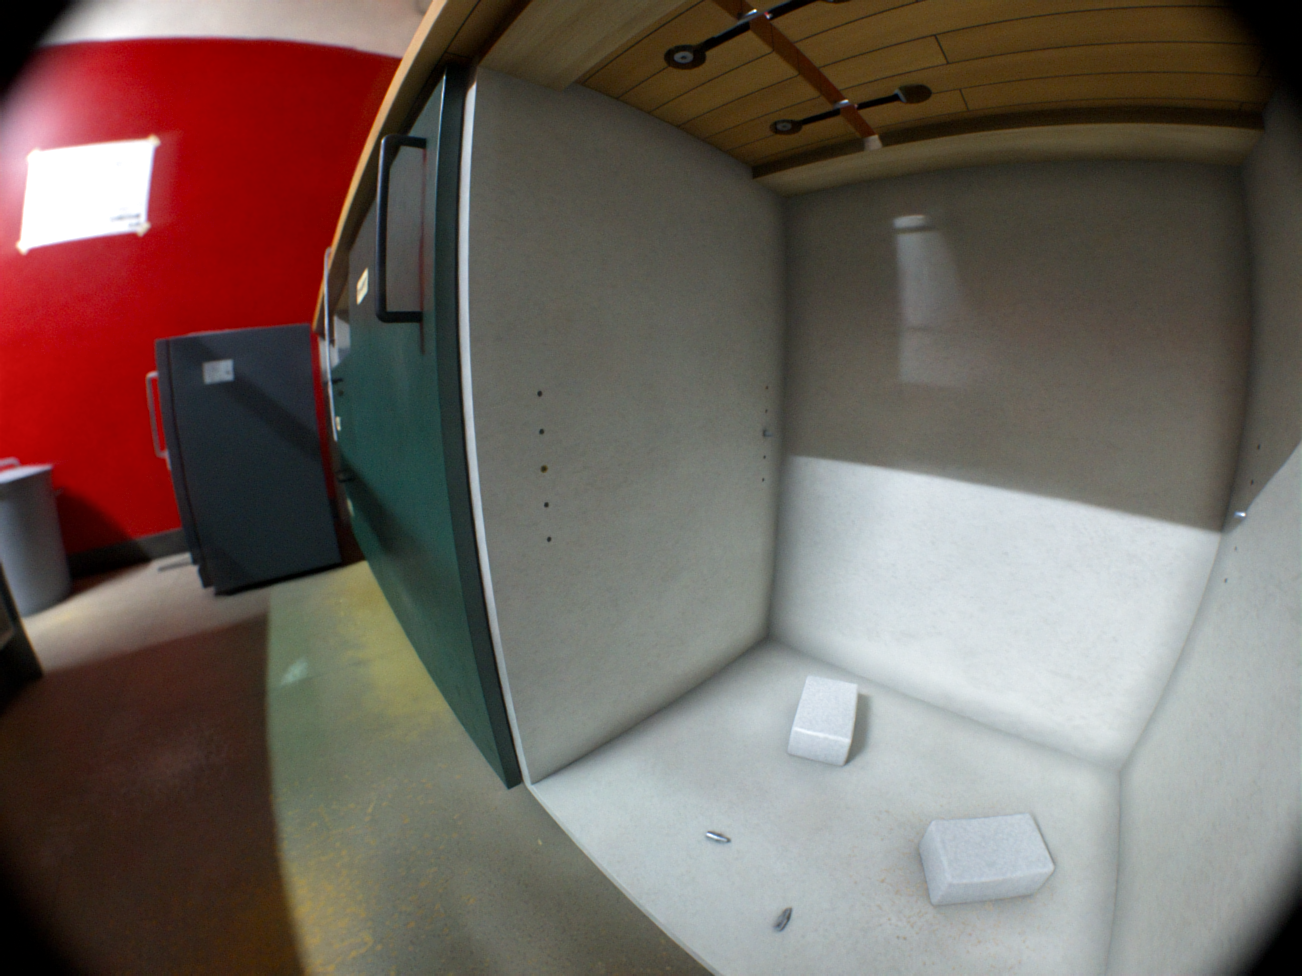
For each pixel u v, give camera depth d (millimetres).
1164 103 152
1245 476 206
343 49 1260
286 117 1228
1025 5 137
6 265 545
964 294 411
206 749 513
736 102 341
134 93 701
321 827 447
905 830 340
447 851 457
